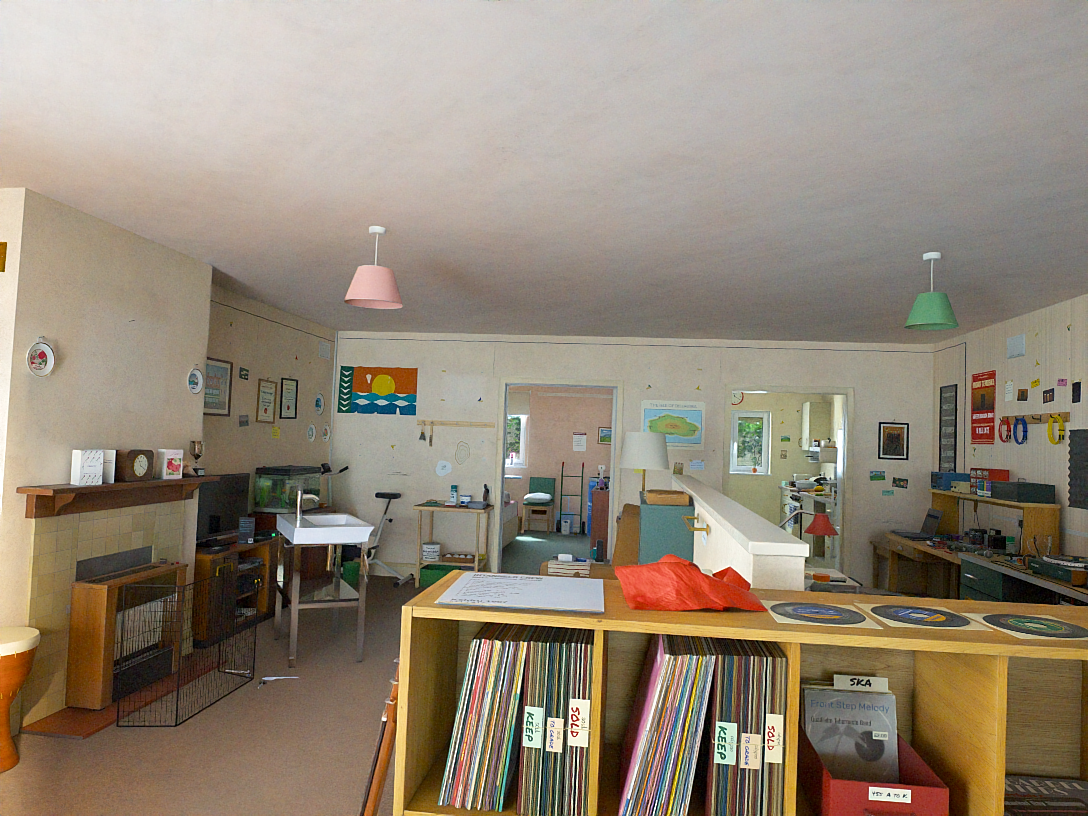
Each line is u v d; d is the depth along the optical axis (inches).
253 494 237.95
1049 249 142.38
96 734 131.39
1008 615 55.63
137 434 160.91
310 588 190.53
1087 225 126.68
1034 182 108.05
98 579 146.23
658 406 283.49
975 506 224.78
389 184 120.96
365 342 298.56
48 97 92.25
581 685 51.48
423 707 55.68
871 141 96.46
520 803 51.25
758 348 280.00
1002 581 163.05
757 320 236.71
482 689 52.20
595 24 71.97
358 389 297.53
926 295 147.38
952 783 53.44
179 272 173.77
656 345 284.54
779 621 51.51
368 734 137.29
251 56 80.56
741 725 49.98
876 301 199.10
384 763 58.94
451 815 51.00
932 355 272.64
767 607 55.92
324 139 103.13
